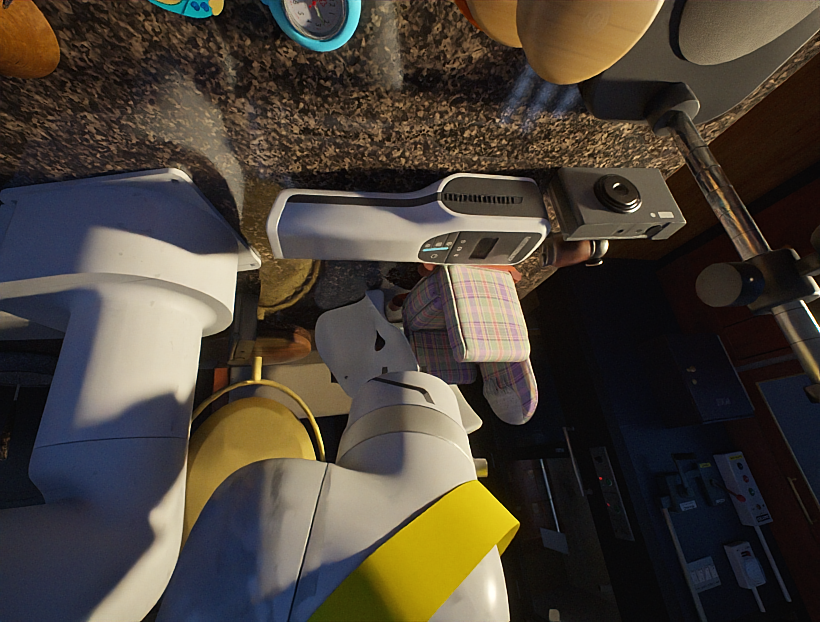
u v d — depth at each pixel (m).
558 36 0.086
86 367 0.211
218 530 0.111
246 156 0.237
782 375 1.556
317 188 0.272
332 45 0.173
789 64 0.226
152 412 0.219
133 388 0.216
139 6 0.157
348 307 0.472
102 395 0.207
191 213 0.260
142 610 0.198
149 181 0.239
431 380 0.228
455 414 0.210
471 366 0.447
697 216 1.767
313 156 0.244
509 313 0.369
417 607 0.100
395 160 0.257
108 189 0.237
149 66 0.180
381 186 0.279
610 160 0.286
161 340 0.236
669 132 0.219
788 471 1.539
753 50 0.198
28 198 0.235
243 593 0.100
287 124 0.220
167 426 0.225
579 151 0.272
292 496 0.120
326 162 0.250
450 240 0.263
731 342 1.737
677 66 0.203
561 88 0.221
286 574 0.104
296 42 0.171
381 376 0.232
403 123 0.230
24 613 0.150
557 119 0.242
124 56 0.174
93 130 0.207
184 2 0.146
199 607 0.099
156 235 0.237
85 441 0.196
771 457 1.590
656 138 0.270
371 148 0.244
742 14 0.180
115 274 0.217
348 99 0.210
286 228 0.228
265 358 0.565
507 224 0.258
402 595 0.102
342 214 0.237
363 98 0.210
